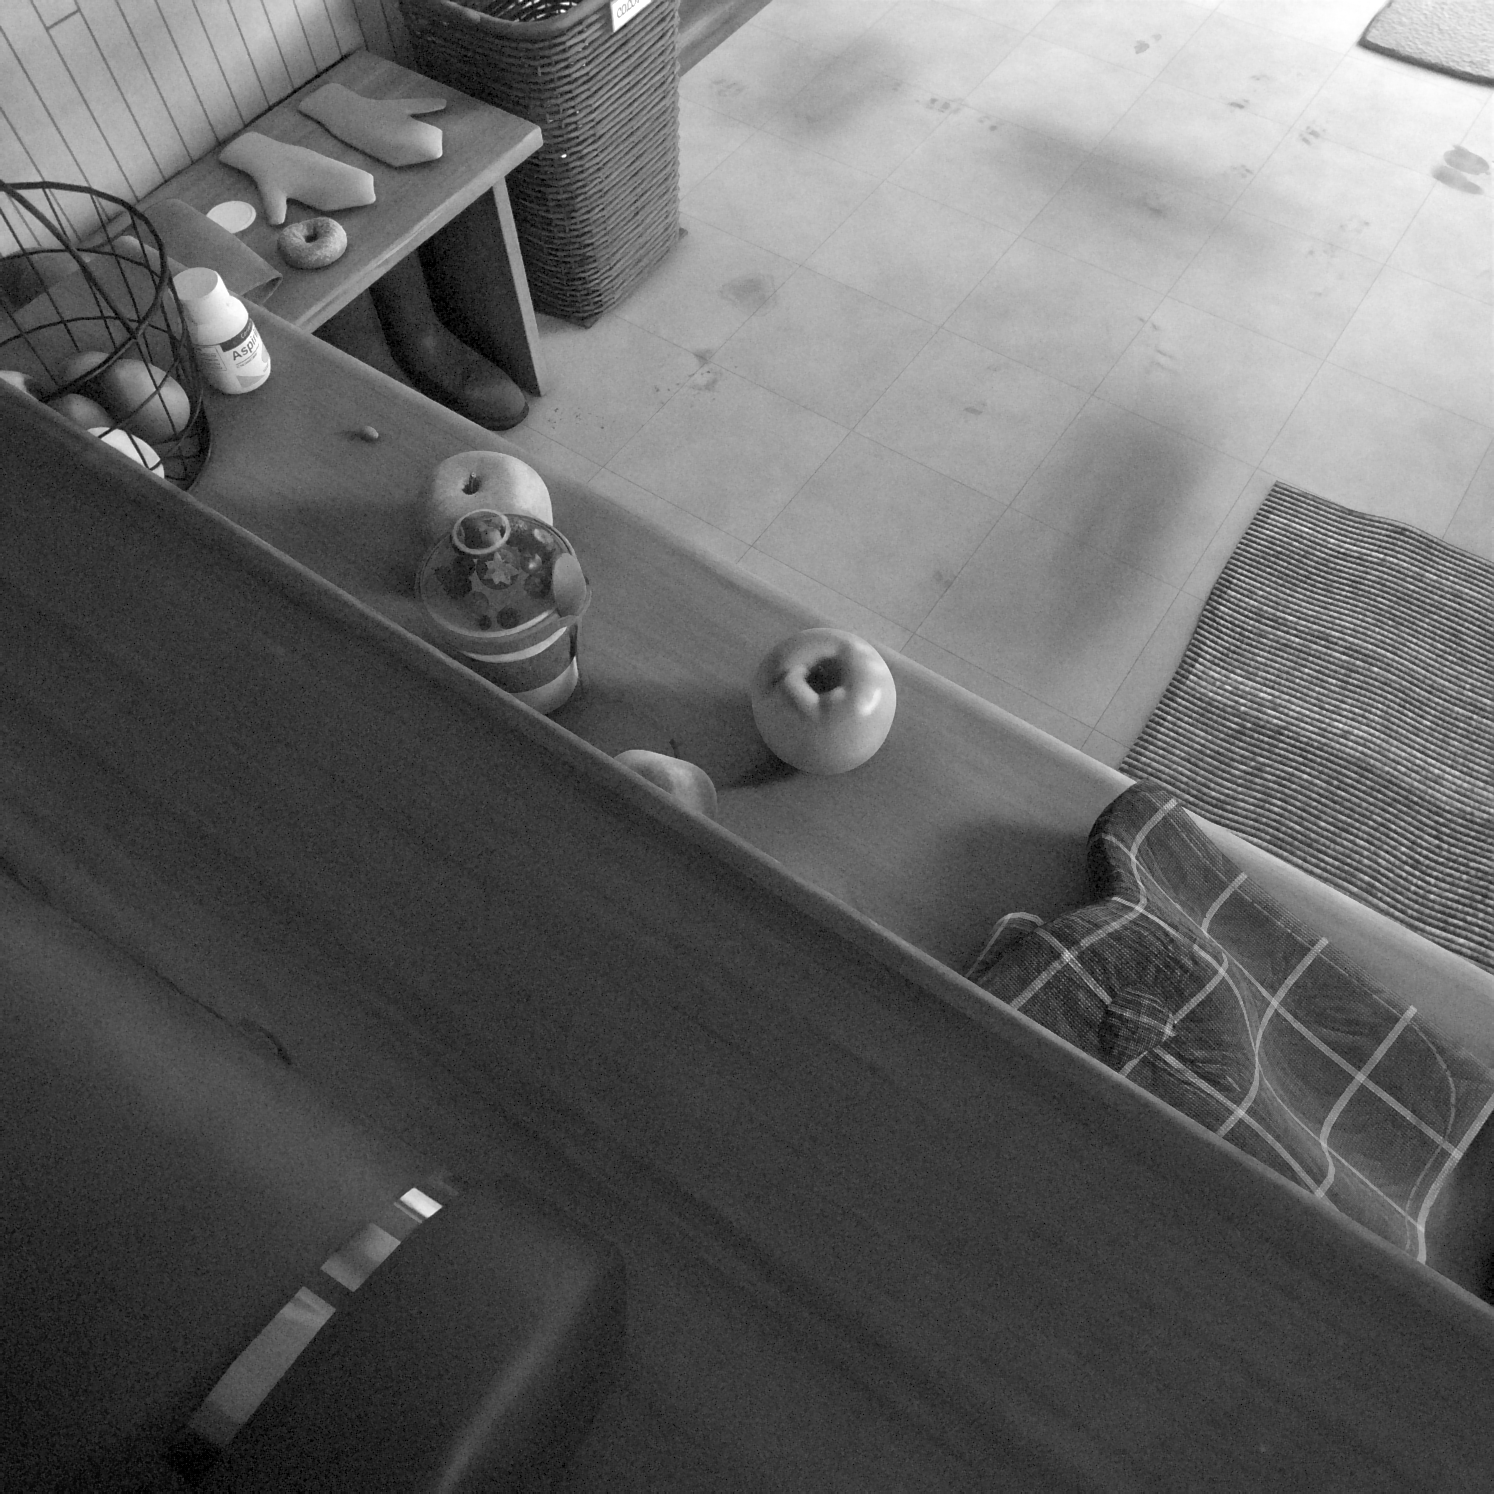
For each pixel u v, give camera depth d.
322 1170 0.072
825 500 1.904
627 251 2.067
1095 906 0.553
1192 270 2.164
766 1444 0.093
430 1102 0.106
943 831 0.623
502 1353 0.063
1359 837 1.593
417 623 0.694
